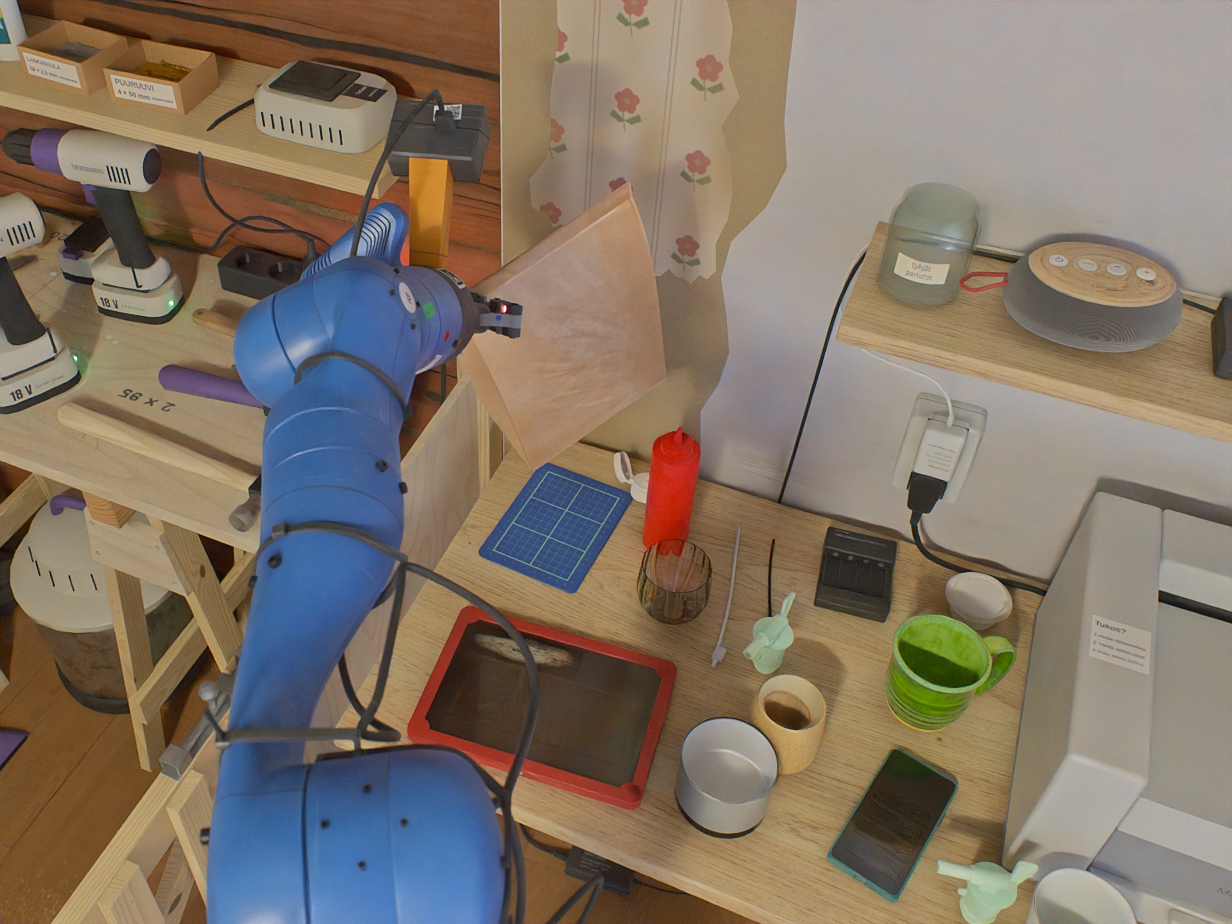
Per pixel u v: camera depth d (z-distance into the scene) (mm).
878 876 1119
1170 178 1051
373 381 599
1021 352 1041
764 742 1166
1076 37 1009
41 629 1990
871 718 1254
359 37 1375
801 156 1187
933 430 1242
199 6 1452
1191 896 1036
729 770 1200
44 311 1613
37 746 2073
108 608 1925
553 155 1311
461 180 839
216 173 1619
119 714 2119
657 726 1233
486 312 875
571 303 1038
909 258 1057
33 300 1632
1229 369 1006
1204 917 1038
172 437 1429
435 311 762
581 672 1285
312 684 500
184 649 1904
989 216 1144
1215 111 1000
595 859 1884
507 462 1536
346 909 402
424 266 830
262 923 401
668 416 1493
